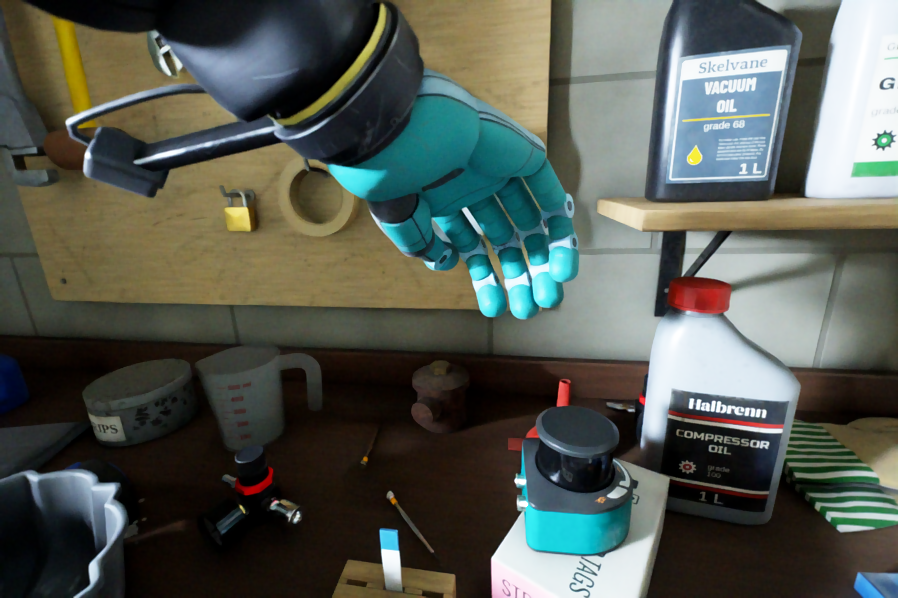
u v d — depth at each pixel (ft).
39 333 2.573
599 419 1.015
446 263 1.014
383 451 1.636
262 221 2.008
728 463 1.186
